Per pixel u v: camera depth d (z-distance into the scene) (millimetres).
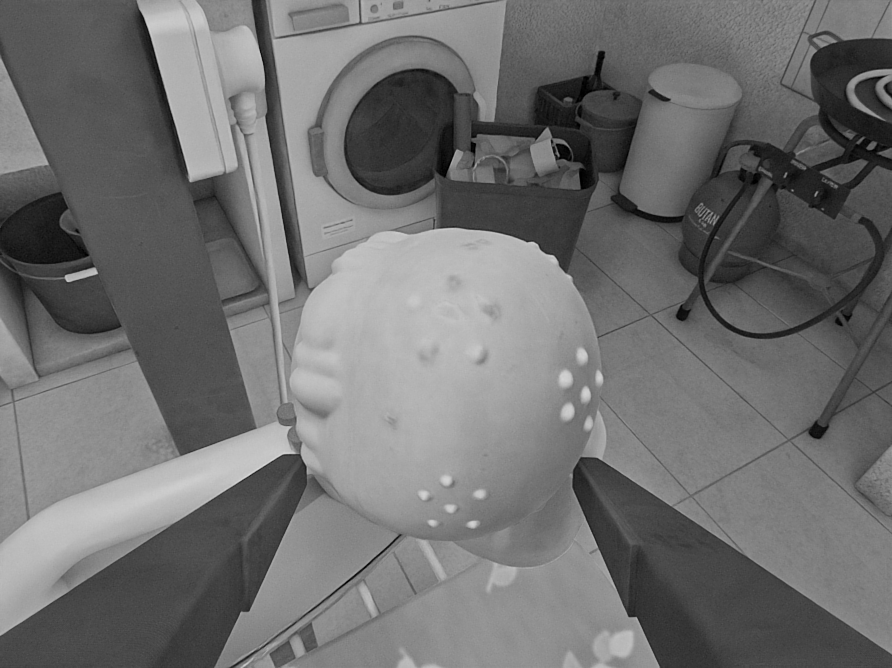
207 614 79
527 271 106
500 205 1510
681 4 2194
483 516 107
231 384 473
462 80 1649
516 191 1472
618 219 2235
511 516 110
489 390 97
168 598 74
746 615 71
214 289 411
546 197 1480
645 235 2175
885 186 1807
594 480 118
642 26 2371
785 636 67
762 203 1831
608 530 103
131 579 78
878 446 1596
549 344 101
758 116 2079
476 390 96
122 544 364
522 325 100
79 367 1702
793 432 1619
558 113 2494
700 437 1600
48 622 69
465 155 1592
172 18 291
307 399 108
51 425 1571
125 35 295
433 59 1570
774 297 1973
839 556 1392
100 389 1653
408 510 106
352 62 1530
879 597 1331
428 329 98
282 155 1661
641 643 393
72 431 1561
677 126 1987
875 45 1422
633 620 402
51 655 63
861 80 1357
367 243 117
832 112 1244
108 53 296
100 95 306
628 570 92
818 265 2066
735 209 1841
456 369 96
